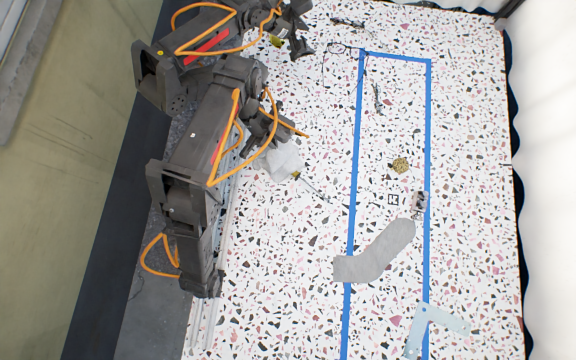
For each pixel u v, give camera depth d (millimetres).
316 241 767
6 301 799
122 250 1348
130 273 1448
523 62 864
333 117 857
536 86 821
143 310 1445
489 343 721
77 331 1107
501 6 949
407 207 799
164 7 1446
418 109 874
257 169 807
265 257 752
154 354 1400
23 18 741
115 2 1083
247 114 555
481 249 778
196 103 1734
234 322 712
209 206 395
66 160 946
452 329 724
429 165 831
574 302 628
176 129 1696
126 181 1308
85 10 945
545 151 735
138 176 1406
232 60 462
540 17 839
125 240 1363
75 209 1015
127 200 1336
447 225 790
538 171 772
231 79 449
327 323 719
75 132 969
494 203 811
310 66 897
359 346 709
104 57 1062
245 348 699
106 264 1238
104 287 1245
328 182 808
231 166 809
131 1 1178
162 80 473
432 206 802
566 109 717
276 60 898
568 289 654
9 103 695
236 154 798
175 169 359
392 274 754
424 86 894
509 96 1068
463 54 928
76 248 1044
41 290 913
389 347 711
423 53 924
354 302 733
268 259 751
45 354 963
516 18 912
